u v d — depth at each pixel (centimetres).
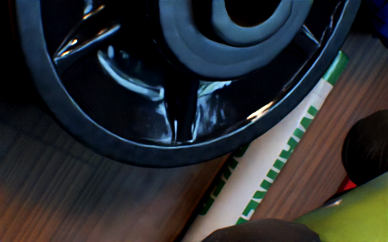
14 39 23.9
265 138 33.2
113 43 26.2
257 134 29.7
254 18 25.7
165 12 24.2
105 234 32.7
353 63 36.2
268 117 29.7
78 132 25.9
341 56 33.2
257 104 29.5
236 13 26.1
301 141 36.3
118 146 26.9
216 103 28.9
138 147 27.3
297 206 37.7
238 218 33.4
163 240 34.3
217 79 26.1
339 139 37.5
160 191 33.3
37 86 24.6
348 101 36.9
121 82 26.9
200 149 28.6
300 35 29.2
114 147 26.8
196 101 28.6
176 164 28.3
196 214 34.1
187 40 25.0
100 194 31.9
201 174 34.1
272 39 26.6
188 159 28.5
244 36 25.3
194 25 24.9
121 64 26.6
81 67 25.6
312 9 29.5
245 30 25.2
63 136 30.1
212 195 33.7
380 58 36.9
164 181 33.2
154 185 33.0
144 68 27.2
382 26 33.5
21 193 30.1
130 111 27.1
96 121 26.1
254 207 33.7
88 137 26.1
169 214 34.0
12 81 28.3
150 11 24.2
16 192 29.9
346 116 37.1
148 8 24.2
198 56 25.4
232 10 26.3
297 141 33.7
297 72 29.8
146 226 33.6
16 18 23.5
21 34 23.7
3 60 26.0
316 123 36.4
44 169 30.2
